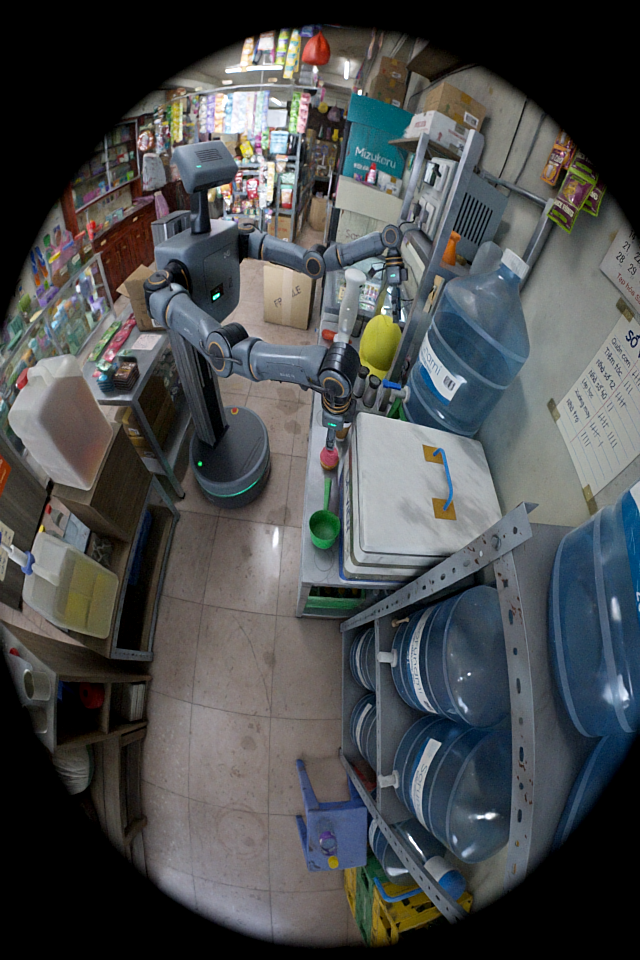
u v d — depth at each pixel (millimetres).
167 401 1305
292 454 1756
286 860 706
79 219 1273
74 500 590
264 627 1243
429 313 1111
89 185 1155
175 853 555
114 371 751
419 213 689
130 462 850
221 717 993
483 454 612
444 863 348
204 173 400
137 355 901
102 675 608
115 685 771
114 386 790
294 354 434
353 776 766
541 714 189
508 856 126
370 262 1769
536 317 505
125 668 881
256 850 703
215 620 1196
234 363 499
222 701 1030
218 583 1283
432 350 563
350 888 589
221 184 482
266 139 2205
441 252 519
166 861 505
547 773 154
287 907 545
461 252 657
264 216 2782
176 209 2977
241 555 1381
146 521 1184
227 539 1401
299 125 1818
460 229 600
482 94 439
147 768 744
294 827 809
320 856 521
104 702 584
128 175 1677
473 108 448
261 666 1154
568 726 181
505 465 647
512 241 552
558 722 184
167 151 2019
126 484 832
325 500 702
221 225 617
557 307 426
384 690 665
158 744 828
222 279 689
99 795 420
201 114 1442
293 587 1371
